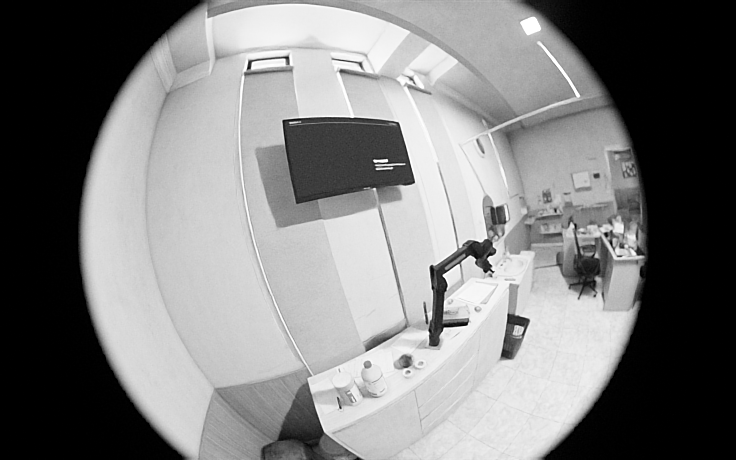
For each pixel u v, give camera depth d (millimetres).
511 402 552
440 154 1305
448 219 1319
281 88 738
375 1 284
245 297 677
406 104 1212
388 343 889
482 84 1335
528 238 2897
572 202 1789
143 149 289
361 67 1115
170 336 377
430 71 1348
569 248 1359
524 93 1001
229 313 628
